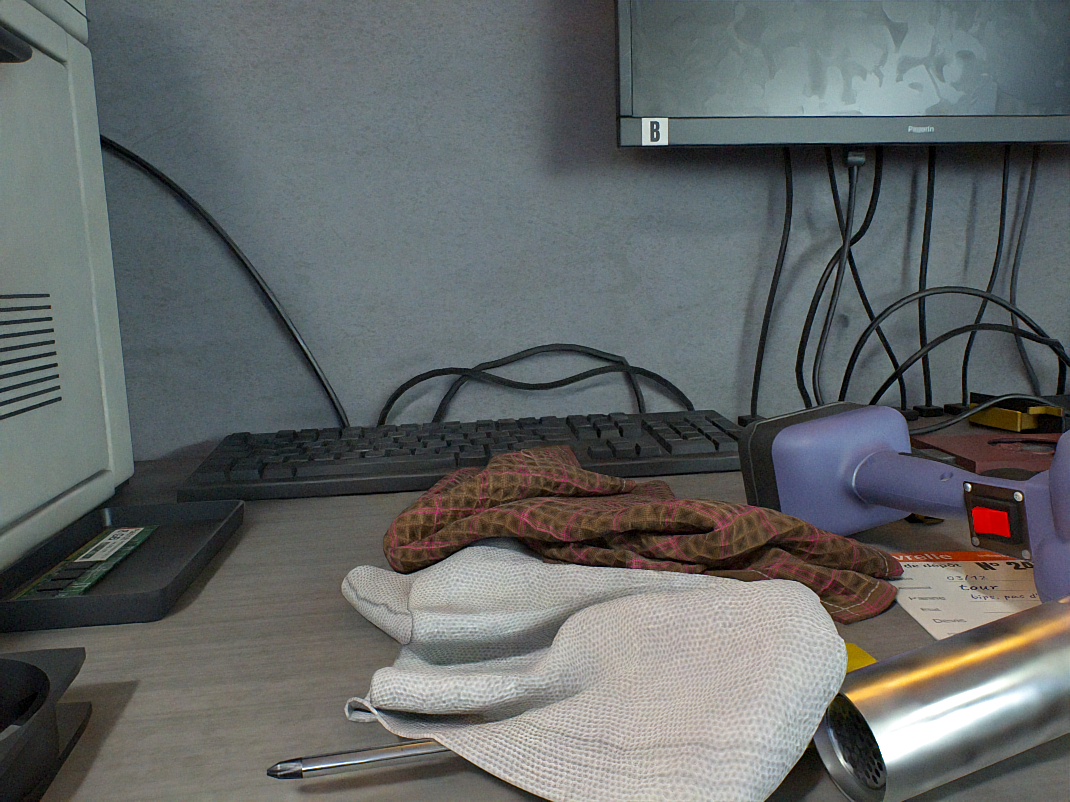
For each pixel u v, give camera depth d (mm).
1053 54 727
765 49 690
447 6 742
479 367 779
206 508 536
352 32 734
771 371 834
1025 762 254
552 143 772
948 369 862
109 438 589
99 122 715
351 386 777
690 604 255
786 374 837
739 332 824
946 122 720
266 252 749
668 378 820
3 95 458
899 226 832
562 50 762
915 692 226
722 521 361
